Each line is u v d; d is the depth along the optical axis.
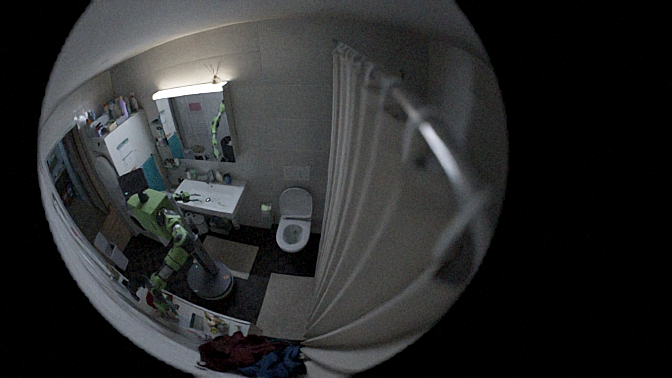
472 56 0.454
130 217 2.259
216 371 0.178
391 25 1.037
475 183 0.061
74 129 2.101
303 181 2.122
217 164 2.255
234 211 1.947
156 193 1.150
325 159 1.923
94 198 2.691
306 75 1.540
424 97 1.346
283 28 1.362
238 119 1.889
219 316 0.934
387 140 0.228
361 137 0.356
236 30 1.432
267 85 1.656
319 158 1.931
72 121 1.313
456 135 0.885
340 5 0.602
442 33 0.470
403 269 0.166
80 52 0.216
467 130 0.730
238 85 1.705
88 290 0.159
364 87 0.308
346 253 0.386
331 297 0.543
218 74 1.680
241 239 2.578
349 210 0.455
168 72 1.750
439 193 0.121
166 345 0.256
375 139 0.245
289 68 1.538
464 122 0.763
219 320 0.797
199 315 0.895
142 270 1.999
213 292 1.675
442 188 0.118
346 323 0.355
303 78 1.559
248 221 2.714
